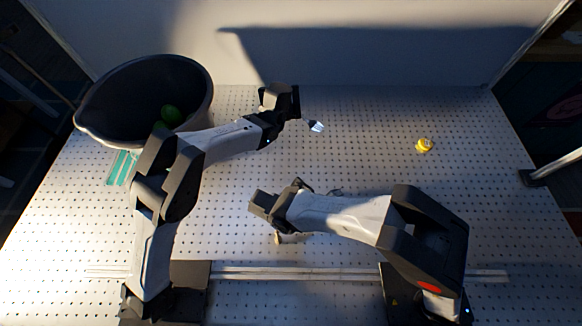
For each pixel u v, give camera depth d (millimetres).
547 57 961
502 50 855
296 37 821
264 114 569
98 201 746
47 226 707
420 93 980
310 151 838
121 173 795
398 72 943
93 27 798
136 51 875
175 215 366
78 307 602
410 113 926
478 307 600
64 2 730
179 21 777
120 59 905
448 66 917
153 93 800
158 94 811
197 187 381
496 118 911
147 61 728
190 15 760
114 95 711
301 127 892
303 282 629
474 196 751
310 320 587
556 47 965
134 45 854
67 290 623
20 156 1782
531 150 1655
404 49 856
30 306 604
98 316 593
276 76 967
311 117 917
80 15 764
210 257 662
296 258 660
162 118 820
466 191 759
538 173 750
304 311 597
